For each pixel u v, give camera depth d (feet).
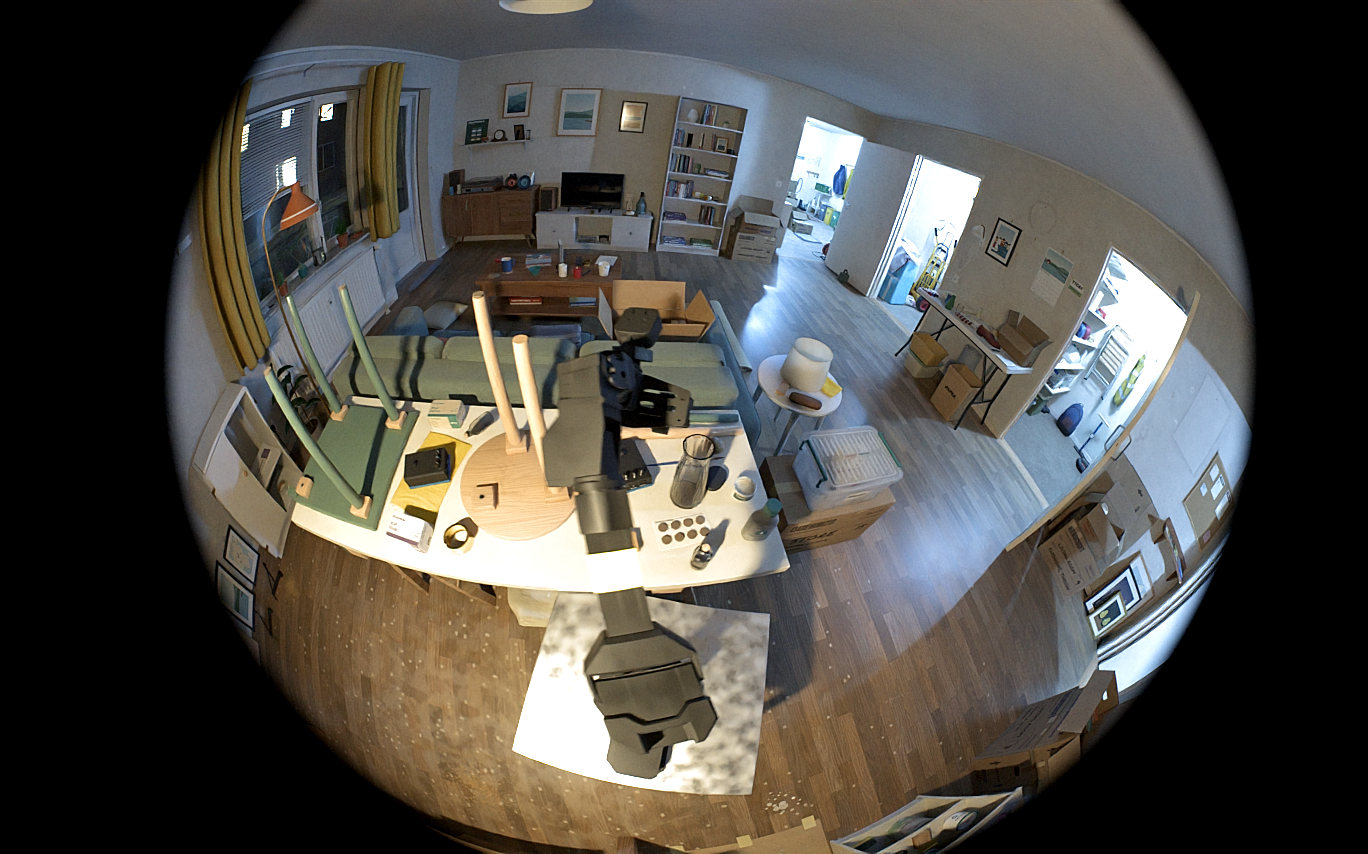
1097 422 7.312
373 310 6.354
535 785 1.149
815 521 3.951
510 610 3.161
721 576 2.129
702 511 2.546
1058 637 2.607
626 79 9.718
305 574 1.684
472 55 6.828
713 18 5.306
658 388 1.313
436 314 7.167
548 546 2.034
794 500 4.129
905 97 7.467
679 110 10.854
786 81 10.579
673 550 2.237
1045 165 5.266
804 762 1.968
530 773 1.297
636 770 0.867
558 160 11.188
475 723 1.629
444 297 8.413
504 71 8.147
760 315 10.645
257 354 1.903
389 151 4.941
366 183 4.794
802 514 3.967
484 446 2.462
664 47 8.414
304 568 1.744
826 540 4.637
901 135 10.977
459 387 2.932
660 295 5.546
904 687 2.798
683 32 6.625
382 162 4.822
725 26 5.774
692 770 0.986
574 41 7.436
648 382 1.328
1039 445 7.856
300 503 1.218
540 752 0.866
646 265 12.224
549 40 6.974
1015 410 7.245
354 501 1.453
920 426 7.695
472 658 2.400
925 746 1.789
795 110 11.510
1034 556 4.514
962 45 2.815
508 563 1.836
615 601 0.753
